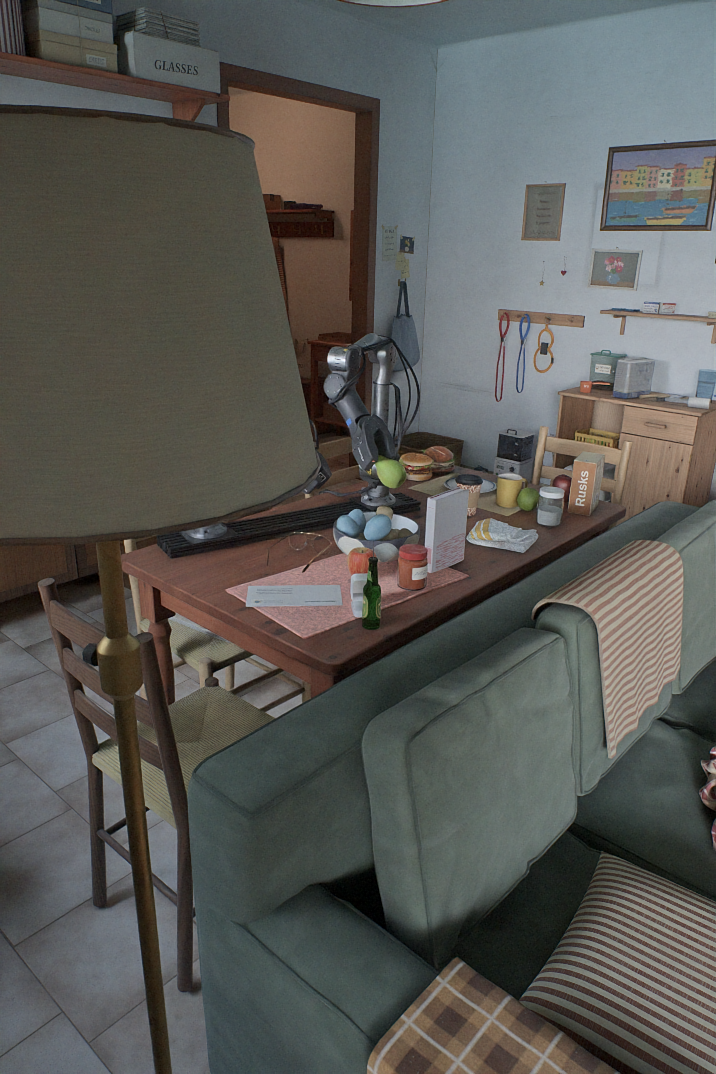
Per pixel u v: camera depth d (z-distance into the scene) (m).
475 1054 0.918
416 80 4.699
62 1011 1.588
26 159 0.470
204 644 2.156
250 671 2.889
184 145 0.515
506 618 1.595
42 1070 1.470
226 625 1.822
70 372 0.494
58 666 2.890
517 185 4.644
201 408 0.537
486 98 4.636
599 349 4.556
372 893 1.327
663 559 1.691
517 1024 0.956
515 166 4.622
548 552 2.092
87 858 1.990
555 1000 1.076
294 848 1.122
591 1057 0.920
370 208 4.673
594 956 1.123
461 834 1.157
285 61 3.946
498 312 4.928
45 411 0.495
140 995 1.627
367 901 1.321
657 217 4.138
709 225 3.964
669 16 3.862
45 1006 1.597
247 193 0.571
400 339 5.092
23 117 0.466
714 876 1.401
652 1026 1.022
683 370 4.259
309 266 6.360
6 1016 1.573
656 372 4.362
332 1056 0.994
